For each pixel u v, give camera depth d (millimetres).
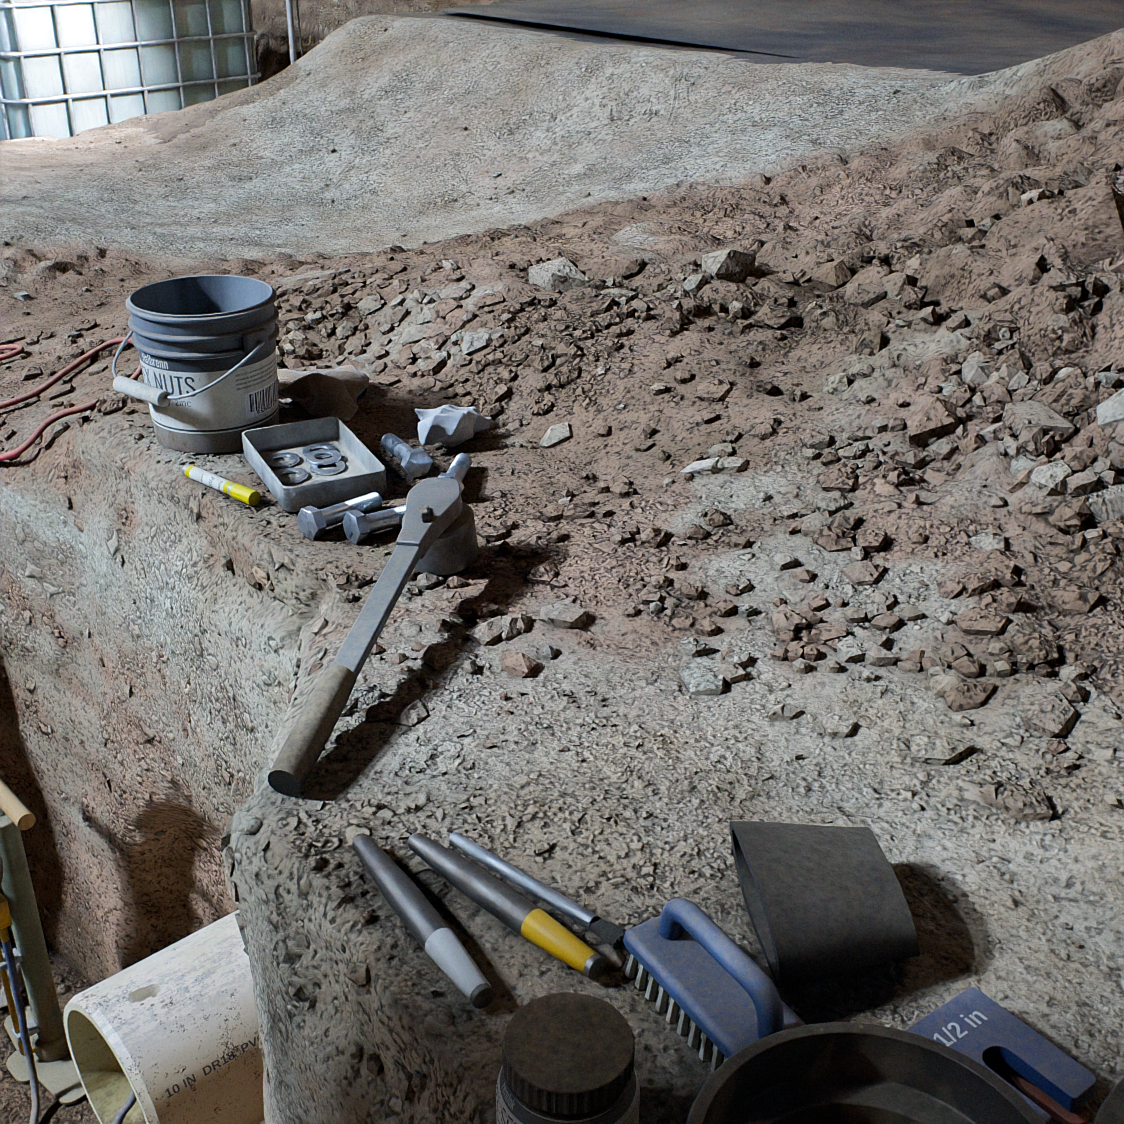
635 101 3449
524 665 1317
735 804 1141
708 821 1122
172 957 1929
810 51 3576
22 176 3660
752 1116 798
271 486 1664
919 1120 798
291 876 1075
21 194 3459
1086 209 1727
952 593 1381
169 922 2266
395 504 1657
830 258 2136
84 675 2105
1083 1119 856
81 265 2940
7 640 2222
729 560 1479
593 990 956
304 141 3887
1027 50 3597
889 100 2988
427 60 3986
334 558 1531
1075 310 1660
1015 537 1449
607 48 3683
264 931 1109
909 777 1174
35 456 2044
